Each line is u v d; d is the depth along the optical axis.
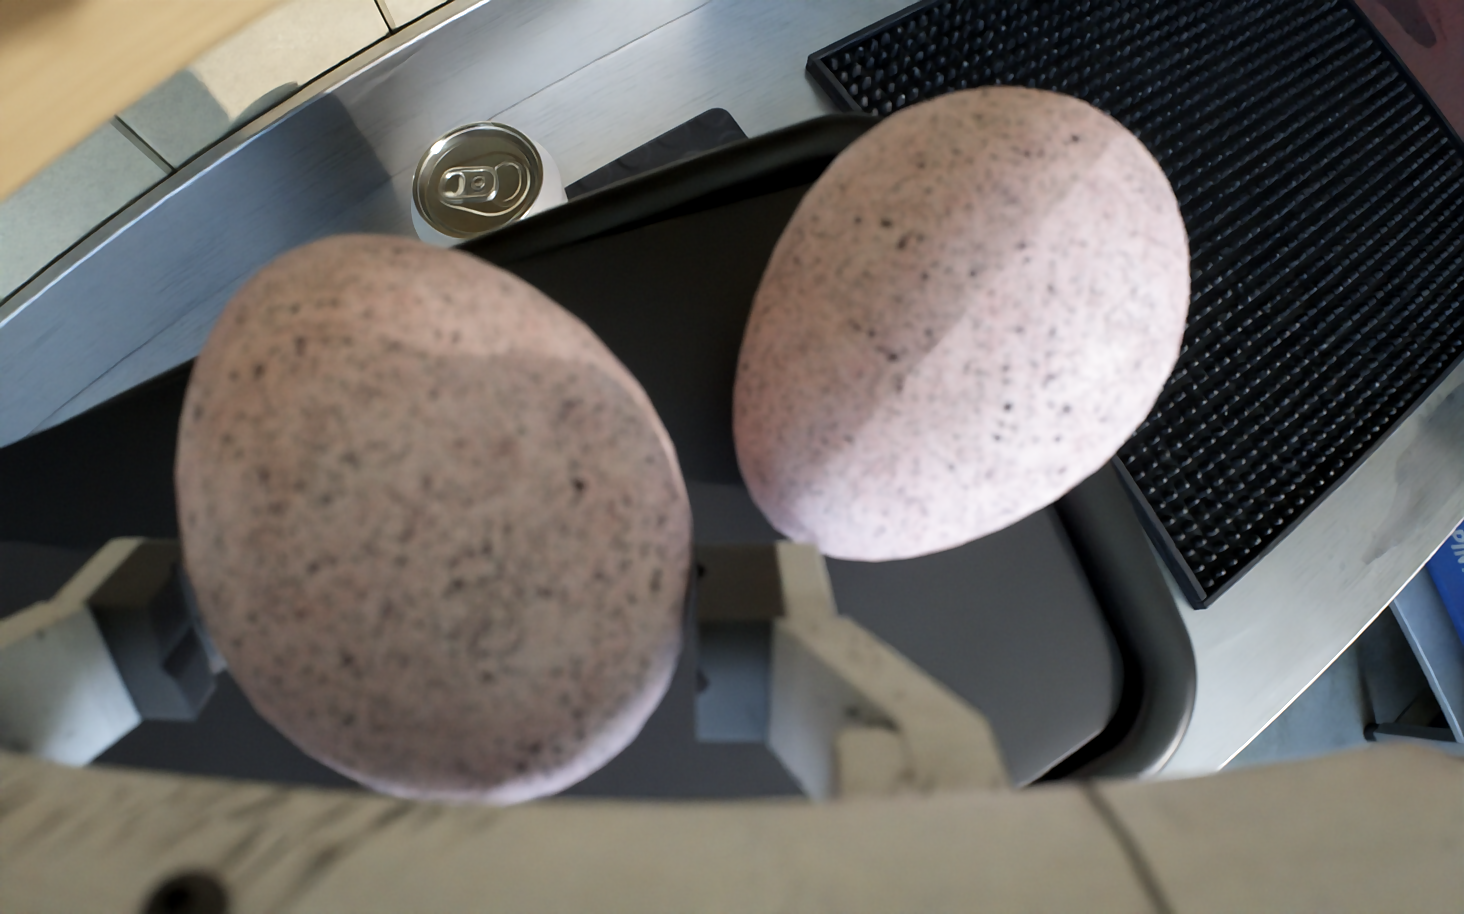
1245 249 0.491
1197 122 0.508
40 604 0.083
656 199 0.151
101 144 0.347
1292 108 0.508
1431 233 0.499
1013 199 0.092
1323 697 1.321
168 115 0.361
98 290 0.409
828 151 0.154
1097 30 0.510
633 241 0.145
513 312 0.085
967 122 0.098
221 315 0.091
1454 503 0.469
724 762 0.127
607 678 0.079
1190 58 0.517
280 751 0.116
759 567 0.093
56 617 0.081
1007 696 0.137
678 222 0.148
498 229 0.150
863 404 0.099
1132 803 0.051
